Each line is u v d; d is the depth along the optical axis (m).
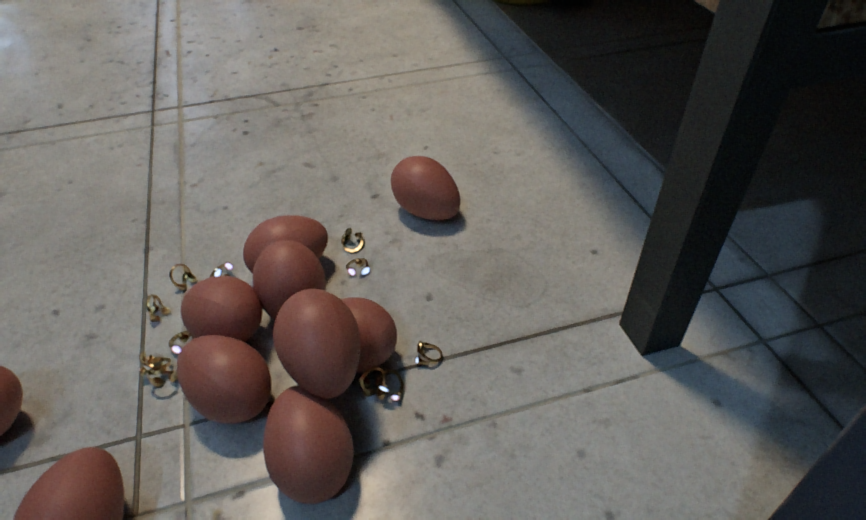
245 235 0.618
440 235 0.615
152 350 0.512
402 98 0.821
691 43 0.935
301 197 0.664
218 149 0.734
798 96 0.813
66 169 0.707
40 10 1.061
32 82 0.865
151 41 0.962
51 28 1.004
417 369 0.495
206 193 0.671
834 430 0.451
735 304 0.543
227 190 0.674
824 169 0.691
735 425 0.455
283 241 0.502
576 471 0.430
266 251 0.496
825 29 0.968
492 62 0.895
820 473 0.278
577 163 0.705
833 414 0.461
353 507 0.412
